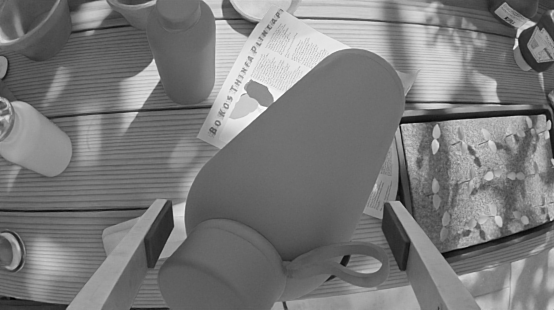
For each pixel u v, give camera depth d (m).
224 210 0.163
